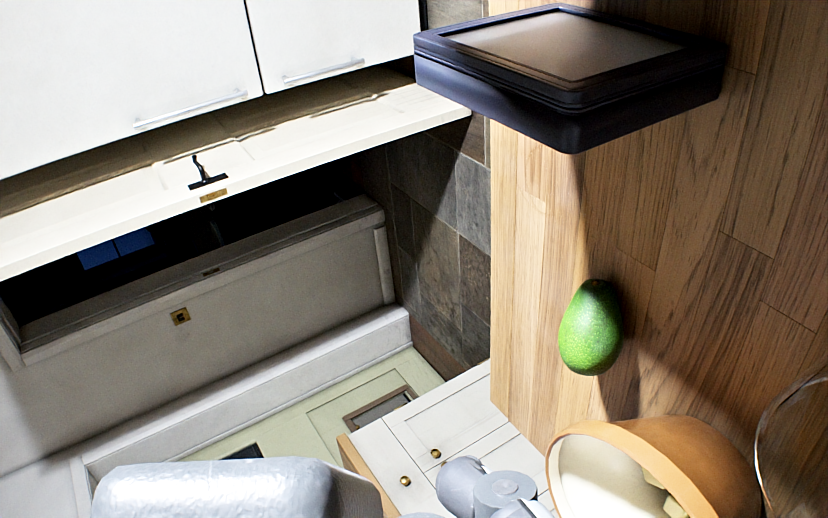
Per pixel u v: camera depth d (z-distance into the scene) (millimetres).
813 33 273
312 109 2239
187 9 1669
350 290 3474
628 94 285
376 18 2024
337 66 1973
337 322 3541
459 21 2020
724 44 318
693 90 315
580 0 404
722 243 378
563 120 276
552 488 518
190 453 3123
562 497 523
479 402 2247
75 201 1784
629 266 467
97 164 2012
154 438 2951
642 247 447
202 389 3194
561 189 507
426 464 2025
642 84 287
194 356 3080
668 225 415
